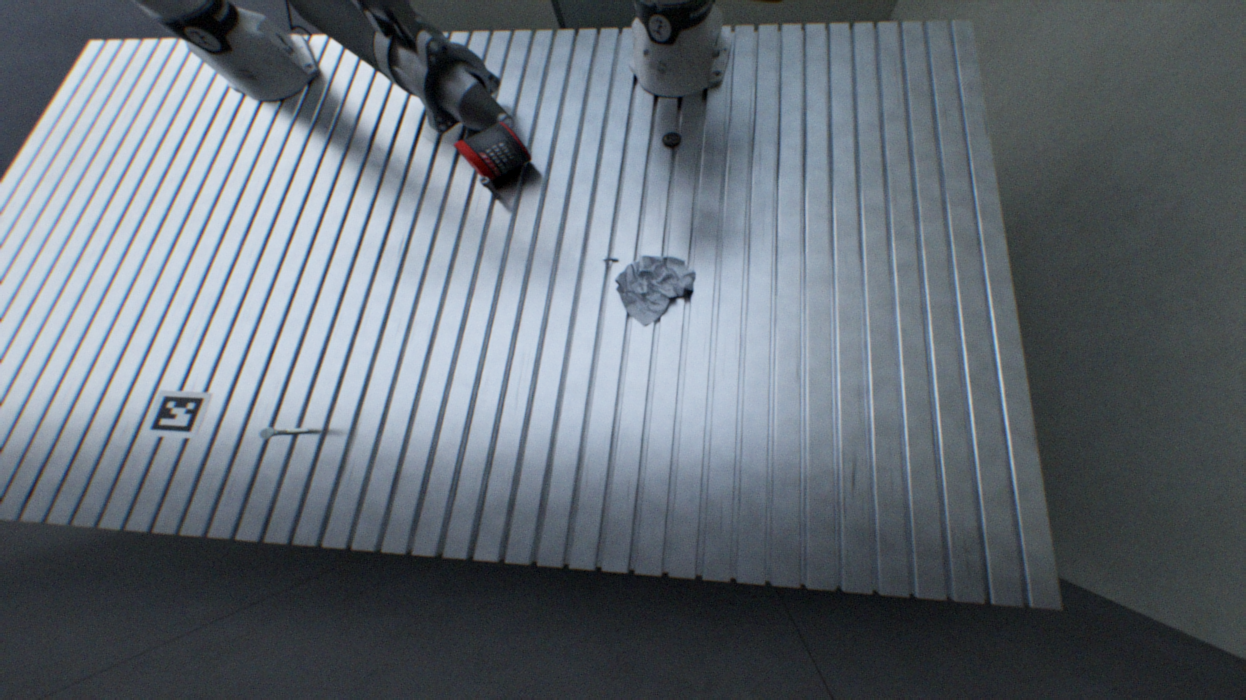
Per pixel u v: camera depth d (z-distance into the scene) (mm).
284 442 525
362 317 576
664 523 468
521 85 678
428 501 492
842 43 648
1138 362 700
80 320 598
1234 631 558
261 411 539
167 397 554
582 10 1803
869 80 624
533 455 499
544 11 1814
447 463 504
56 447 544
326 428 532
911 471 466
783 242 557
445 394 533
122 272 617
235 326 578
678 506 472
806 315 527
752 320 529
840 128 603
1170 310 658
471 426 515
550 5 1786
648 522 469
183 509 511
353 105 681
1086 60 833
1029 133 967
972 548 440
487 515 483
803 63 657
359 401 536
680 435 494
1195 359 621
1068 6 884
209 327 580
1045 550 435
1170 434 647
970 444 477
